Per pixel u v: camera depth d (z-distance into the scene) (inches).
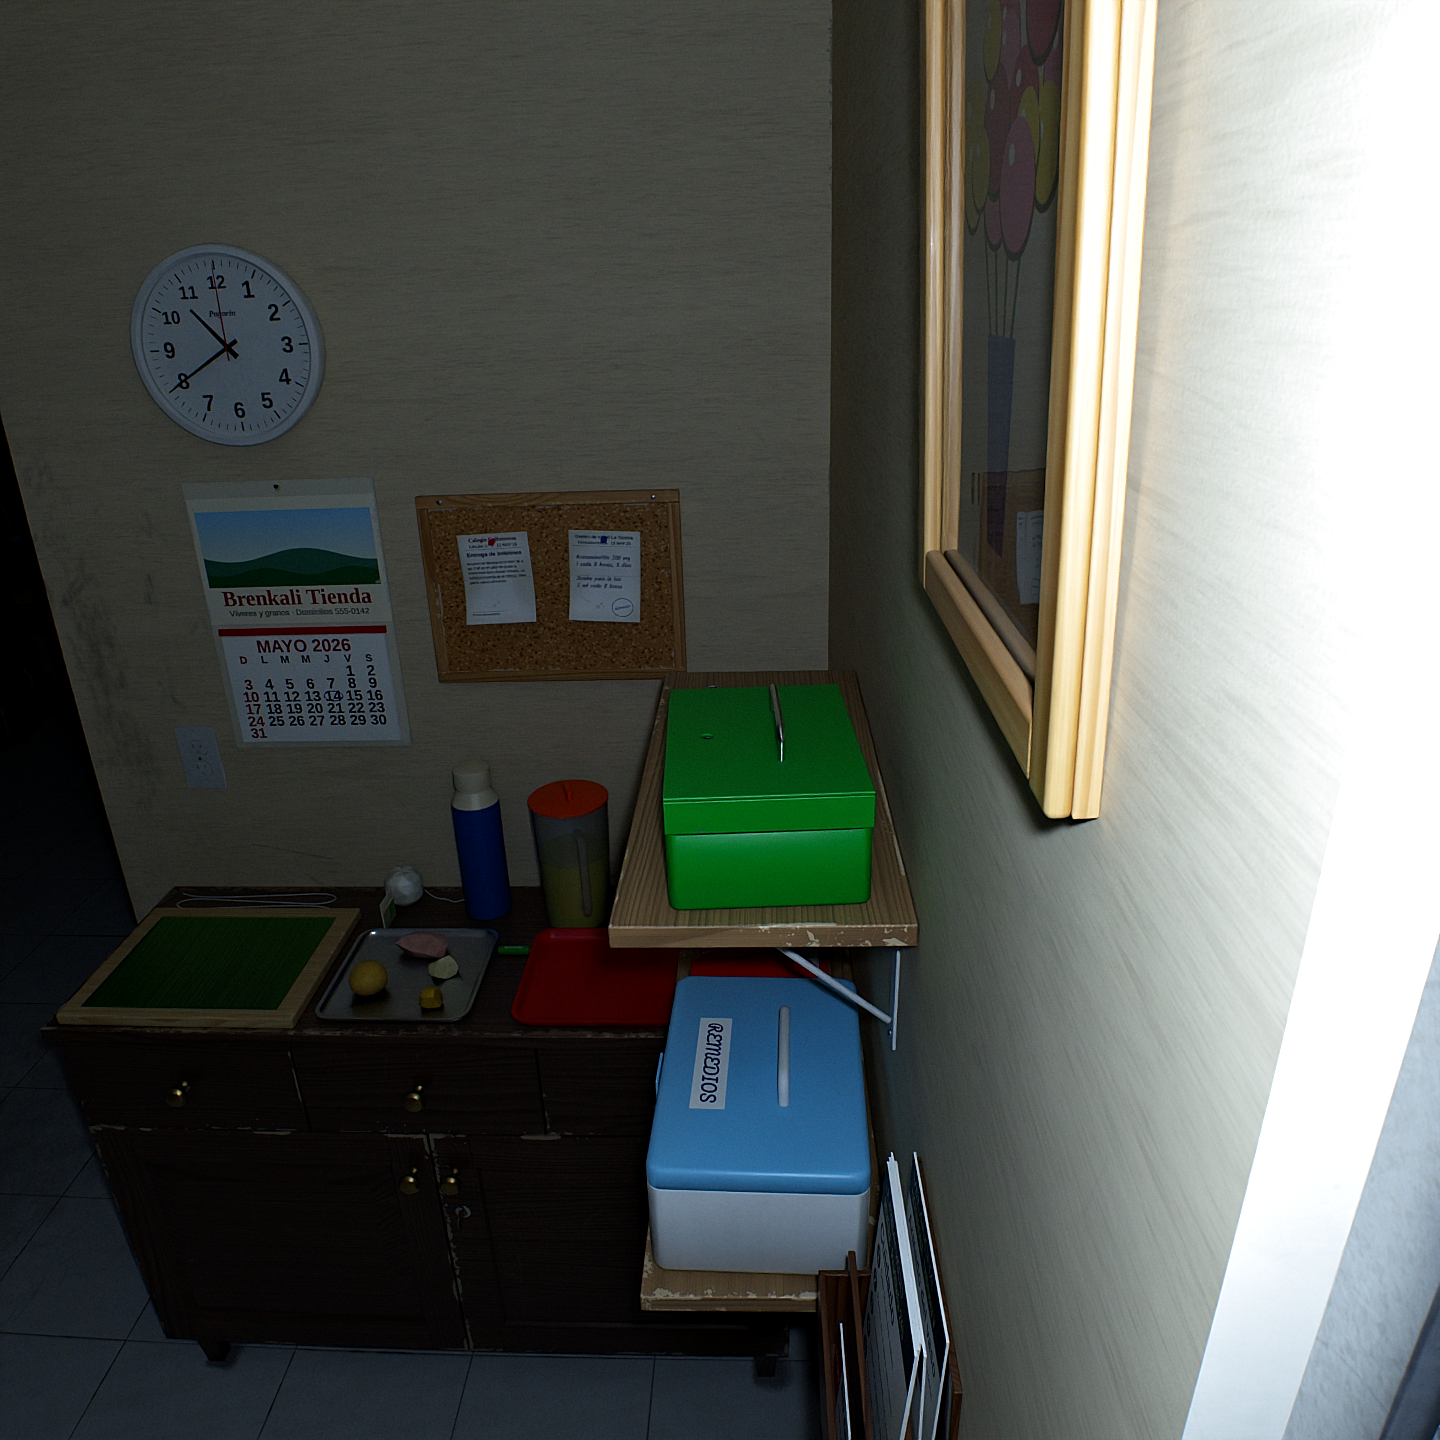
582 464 61.13
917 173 25.94
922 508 21.66
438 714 67.48
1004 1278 17.92
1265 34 8.01
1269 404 8.22
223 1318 68.05
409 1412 69.10
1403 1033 8.08
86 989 60.75
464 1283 65.77
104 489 62.50
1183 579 10.05
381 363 59.27
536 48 53.00
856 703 42.13
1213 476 9.31
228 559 63.68
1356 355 6.96
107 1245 81.94
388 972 62.88
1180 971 10.22
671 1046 37.84
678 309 57.72
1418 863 7.49
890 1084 34.69
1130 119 9.84
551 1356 72.86
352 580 63.96
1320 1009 8.01
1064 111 10.43
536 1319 67.28
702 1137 33.70
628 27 52.52
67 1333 74.53
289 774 69.49
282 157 55.27
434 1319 67.20
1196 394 9.63
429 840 71.06
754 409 59.65
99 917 127.13
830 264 56.58
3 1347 73.36
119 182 55.91
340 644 65.33
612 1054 58.25
